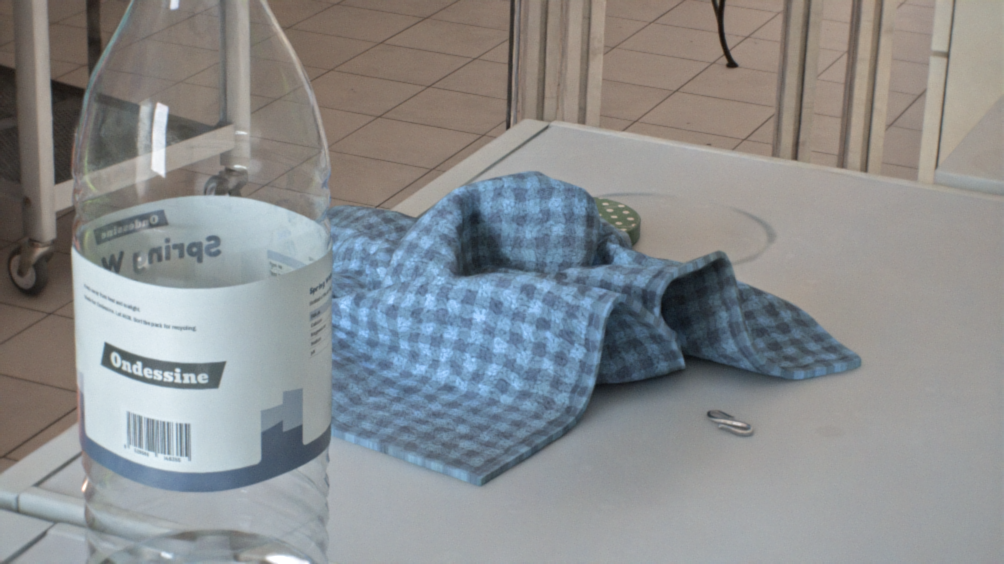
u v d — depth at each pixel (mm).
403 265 1191
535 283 1148
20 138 3366
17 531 1028
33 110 3333
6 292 3474
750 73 4580
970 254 1367
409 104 4340
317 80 4454
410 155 4082
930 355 1233
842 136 2740
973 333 1261
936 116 2242
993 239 1390
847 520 1062
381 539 1032
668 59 4648
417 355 1177
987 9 2187
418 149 4112
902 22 4941
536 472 1095
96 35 3841
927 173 2264
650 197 1437
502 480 1087
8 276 3530
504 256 1233
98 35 3838
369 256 1251
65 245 3650
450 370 1166
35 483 1073
